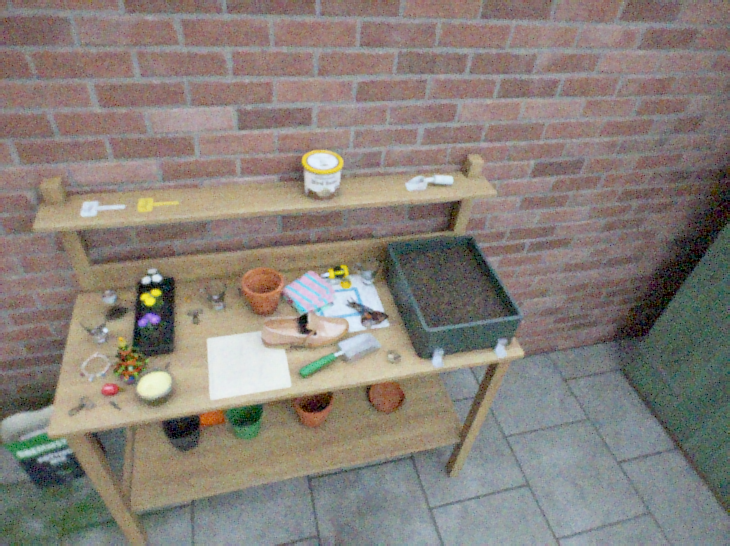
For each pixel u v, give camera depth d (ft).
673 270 8.154
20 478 6.443
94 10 3.703
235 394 4.417
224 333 4.911
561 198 6.324
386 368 4.784
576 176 6.144
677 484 7.248
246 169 4.899
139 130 4.372
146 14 3.806
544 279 7.385
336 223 5.653
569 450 7.486
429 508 6.663
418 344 4.832
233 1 3.888
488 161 5.617
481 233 6.381
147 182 4.732
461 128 5.232
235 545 6.105
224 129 4.572
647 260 7.753
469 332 4.791
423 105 4.929
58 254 4.999
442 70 4.735
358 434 6.313
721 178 6.883
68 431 4.030
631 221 7.004
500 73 4.915
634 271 7.864
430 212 5.905
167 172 4.706
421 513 6.599
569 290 7.751
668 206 6.988
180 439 5.643
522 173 5.869
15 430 5.958
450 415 6.642
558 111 5.408
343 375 4.678
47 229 4.209
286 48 4.239
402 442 6.289
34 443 5.752
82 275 4.980
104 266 4.975
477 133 5.328
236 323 5.019
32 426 6.073
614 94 5.455
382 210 5.696
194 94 4.286
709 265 6.771
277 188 4.927
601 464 7.366
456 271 5.477
